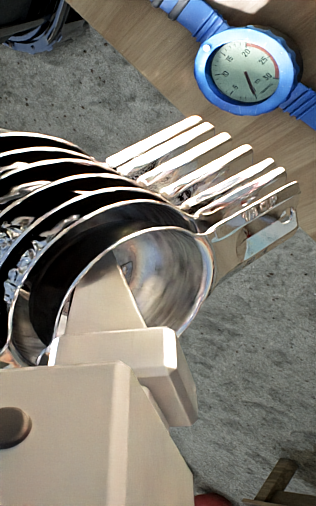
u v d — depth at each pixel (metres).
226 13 0.312
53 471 0.060
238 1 0.303
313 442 2.051
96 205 0.121
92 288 0.112
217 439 2.513
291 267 1.447
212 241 0.138
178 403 0.096
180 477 0.096
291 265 1.442
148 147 0.186
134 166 0.173
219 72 0.322
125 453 0.061
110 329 0.099
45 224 0.119
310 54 0.302
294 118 0.336
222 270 0.148
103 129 1.460
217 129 0.374
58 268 0.116
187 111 0.376
